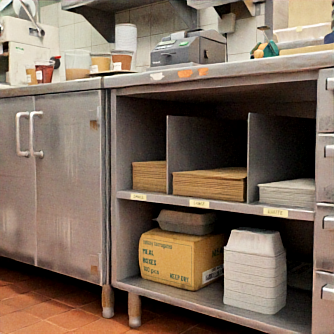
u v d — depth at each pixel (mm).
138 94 1542
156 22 2309
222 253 1640
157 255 1590
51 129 1760
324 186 1102
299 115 1829
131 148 1648
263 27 1555
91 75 1864
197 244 1507
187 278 1517
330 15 6189
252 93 1496
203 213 1592
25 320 1700
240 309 1353
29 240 1884
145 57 2366
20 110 1884
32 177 1853
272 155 1414
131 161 1651
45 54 2401
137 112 1666
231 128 1789
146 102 1703
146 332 1598
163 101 1781
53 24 2827
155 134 1751
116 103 1580
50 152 1770
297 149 1564
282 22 1981
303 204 1238
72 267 1716
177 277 1542
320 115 1102
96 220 1621
